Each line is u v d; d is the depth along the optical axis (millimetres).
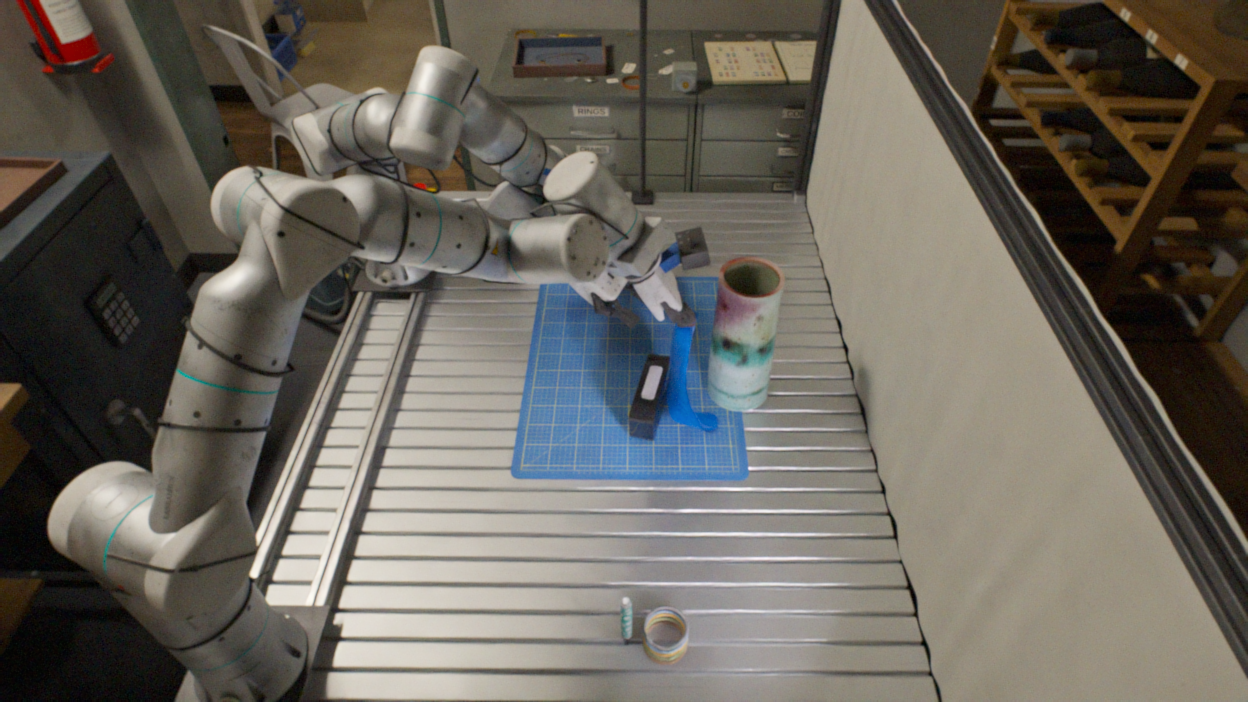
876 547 1298
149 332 1904
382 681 1130
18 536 1908
